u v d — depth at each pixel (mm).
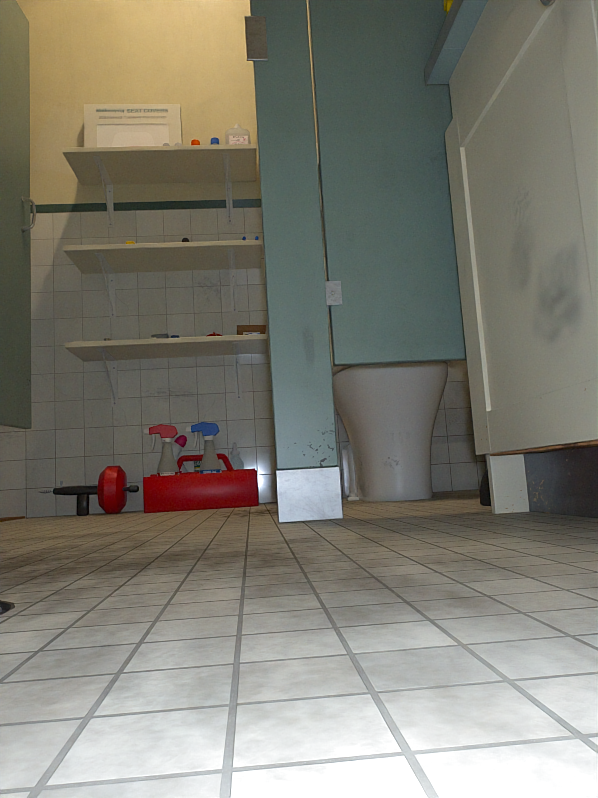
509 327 948
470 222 1078
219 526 1175
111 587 507
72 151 2227
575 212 746
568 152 754
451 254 1264
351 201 1264
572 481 923
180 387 2391
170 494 2056
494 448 1010
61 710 225
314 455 1187
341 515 1173
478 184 1041
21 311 2020
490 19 987
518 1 848
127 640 324
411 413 1811
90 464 2329
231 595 437
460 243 1117
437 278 1255
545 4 722
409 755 172
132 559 703
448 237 1268
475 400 1083
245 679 248
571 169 750
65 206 2454
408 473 1831
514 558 532
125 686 248
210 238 2479
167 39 2580
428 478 1870
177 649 300
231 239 2484
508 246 937
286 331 1216
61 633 350
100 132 2444
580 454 896
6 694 247
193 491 2063
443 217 1273
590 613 322
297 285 1229
